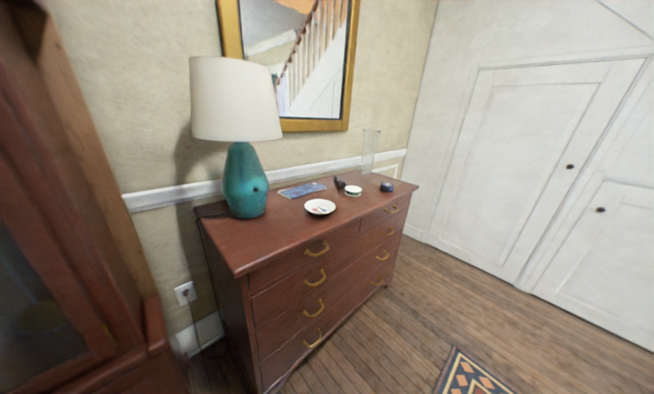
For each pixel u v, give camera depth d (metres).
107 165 0.593
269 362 0.776
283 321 0.751
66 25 0.492
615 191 1.150
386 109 1.536
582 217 1.263
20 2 0.404
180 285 0.894
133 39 0.572
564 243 1.347
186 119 0.715
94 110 0.565
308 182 1.148
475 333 1.232
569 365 1.098
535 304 1.457
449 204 1.822
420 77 1.726
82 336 0.509
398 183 1.231
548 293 1.464
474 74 1.480
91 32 0.520
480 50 1.430
